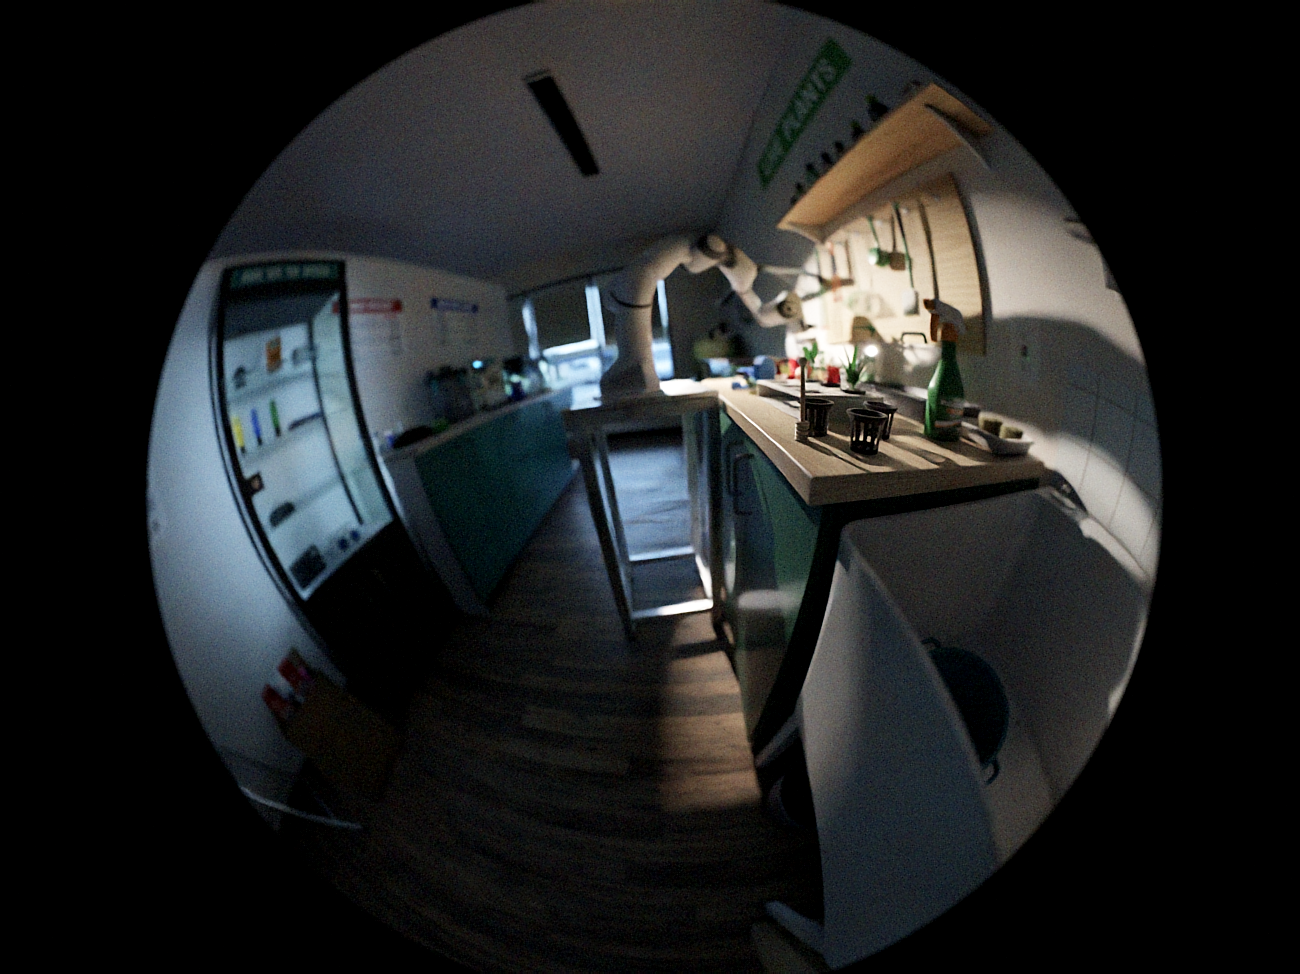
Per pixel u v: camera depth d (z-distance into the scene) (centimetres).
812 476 25.7
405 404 131.0
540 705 84.9
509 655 106.0
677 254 72.4
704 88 43.7
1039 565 17.5
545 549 179.2
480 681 92.4
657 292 316.6
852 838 9.5
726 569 108.3
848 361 43.0
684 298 315.0
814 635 36.1
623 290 68.3
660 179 151.1
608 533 88.3
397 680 72.5
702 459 291.8
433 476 99.3
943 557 25.3
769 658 47.0
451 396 132.5
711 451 79.8
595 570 156.2
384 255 126.6
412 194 76.1
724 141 95.6
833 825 13.7
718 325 254.9
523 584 149.4
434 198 94.0
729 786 54.8
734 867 30.1
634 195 175.8
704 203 196.6
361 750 37.6
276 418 39.4
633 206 197.4
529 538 189.8
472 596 121.0
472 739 68.0
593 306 324.6
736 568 84.7
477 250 208.1
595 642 112.2
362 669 57.8
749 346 240.8
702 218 232.3
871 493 25.6
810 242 91.5
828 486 25.6
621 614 104.3
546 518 217.2
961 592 27.8
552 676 97.1
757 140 80.3
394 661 74.7
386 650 72.6
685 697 86.1
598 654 106.5
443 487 105.2
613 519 128.0
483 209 138.2
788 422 44.6
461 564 112.0
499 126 52.6
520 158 90.7
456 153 60.3
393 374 118.4
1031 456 22.1
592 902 20.7
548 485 213.6
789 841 33.7
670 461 296.8
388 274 92.5
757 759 58.5
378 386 108.3
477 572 122.6
